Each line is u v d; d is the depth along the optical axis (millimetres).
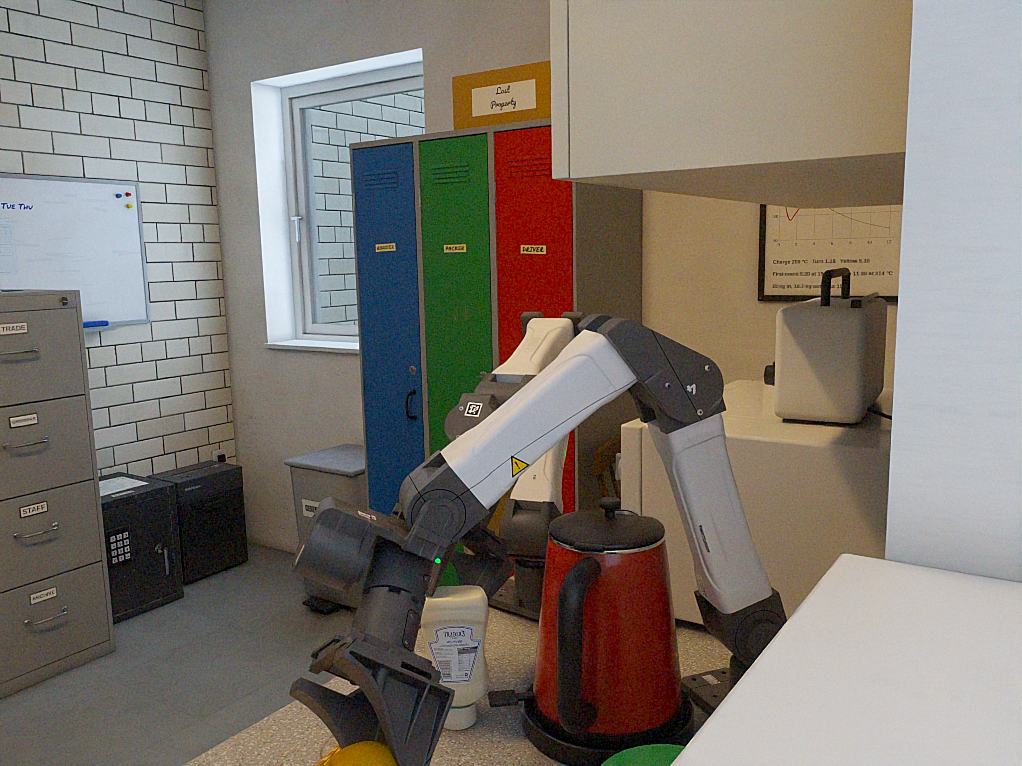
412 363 2927
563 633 760
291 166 3999
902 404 485
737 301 2718
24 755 2470
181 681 2887
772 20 647
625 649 819
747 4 655
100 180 3577
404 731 665
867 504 967
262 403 4099
